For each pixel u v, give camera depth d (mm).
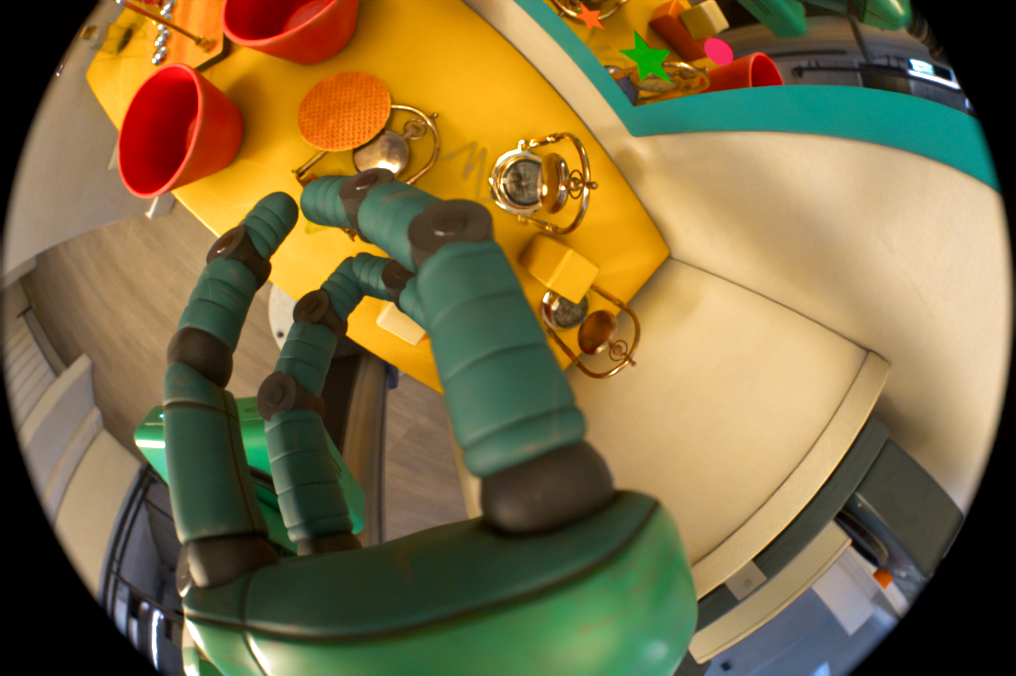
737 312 273
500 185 271
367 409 535
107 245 416
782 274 206
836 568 613
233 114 157
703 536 170
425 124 235
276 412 71
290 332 89
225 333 54
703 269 341
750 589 117
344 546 54
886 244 81
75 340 379
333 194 73
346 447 435
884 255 86
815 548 109
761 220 186
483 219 58
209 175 173
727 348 261
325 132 200
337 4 113
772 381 206
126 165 90
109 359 515
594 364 387
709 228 262
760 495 157
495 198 284
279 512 236
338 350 695
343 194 69
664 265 395
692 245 319
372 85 206
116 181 242
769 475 162
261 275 73
